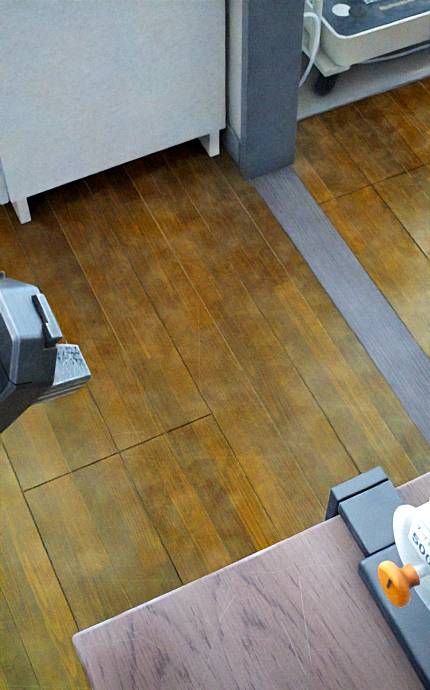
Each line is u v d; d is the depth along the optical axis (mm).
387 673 628
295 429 1558
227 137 1876
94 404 1589
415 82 2010
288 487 1501
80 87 1637
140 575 1425
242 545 1449
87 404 1589
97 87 1652
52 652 1361
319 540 682
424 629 628
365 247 1764
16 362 436
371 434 1550
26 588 1415
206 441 1548
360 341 1650
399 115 1955
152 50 1646
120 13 1563
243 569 671
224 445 1544
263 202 1828
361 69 2026
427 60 2041
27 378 443
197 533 1461
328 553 676
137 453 1538
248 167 1834
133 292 1715
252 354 1639
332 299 1700
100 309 1696
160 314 1688
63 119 1670
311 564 672
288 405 1583
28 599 1406
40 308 451
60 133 1690
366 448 1537
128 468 1524
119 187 1855
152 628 648
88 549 1449
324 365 1625
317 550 678
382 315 1680
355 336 1656
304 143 1913
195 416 1574
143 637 645
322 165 1879
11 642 1369
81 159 1755
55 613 1393
